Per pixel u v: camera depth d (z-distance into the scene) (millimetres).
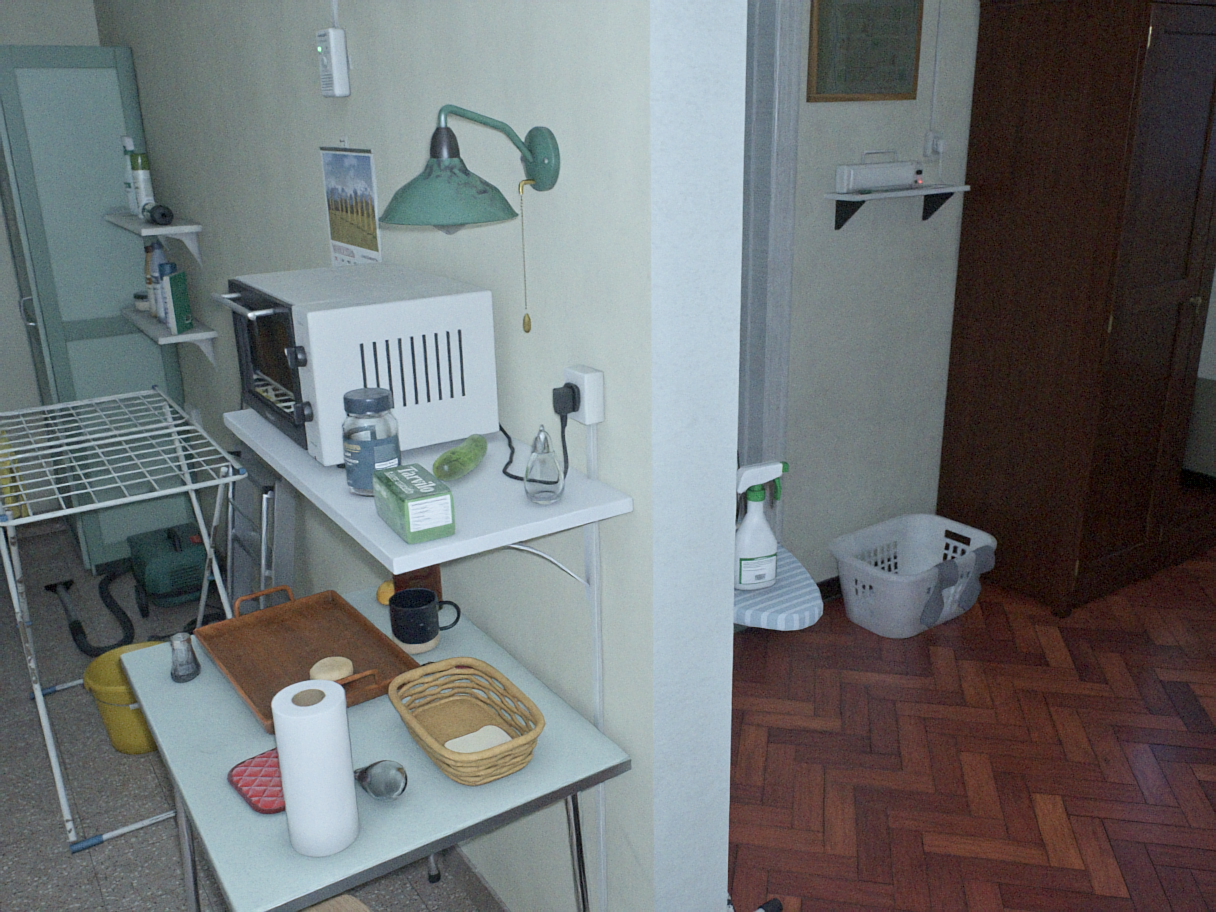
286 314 1566
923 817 2589
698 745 1610
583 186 1424
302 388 1577
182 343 3892
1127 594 3720
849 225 3321
